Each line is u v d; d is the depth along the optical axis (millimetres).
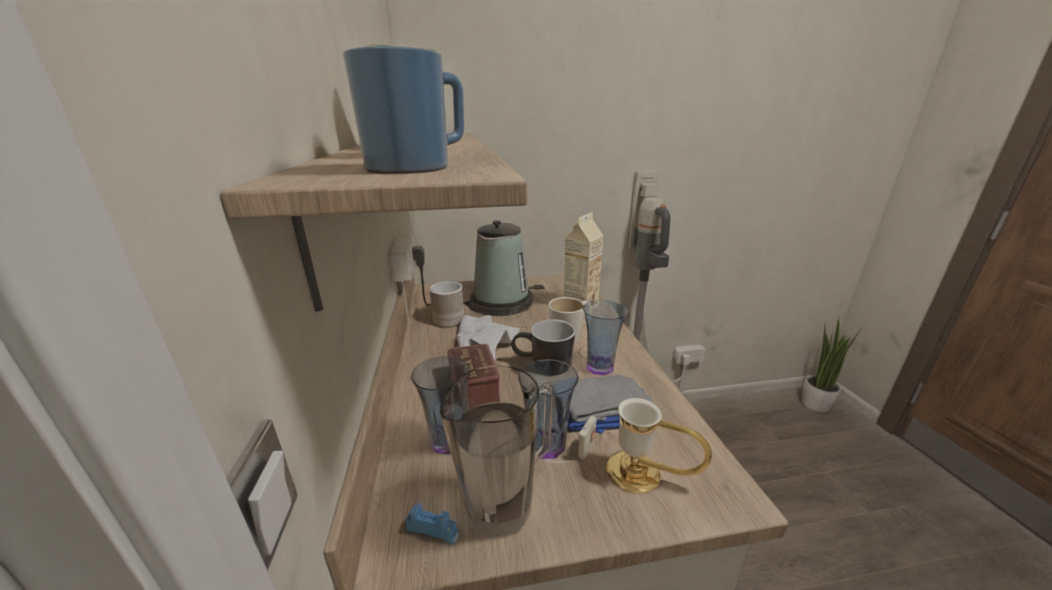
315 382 432
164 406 199
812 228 1826
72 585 187
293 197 290
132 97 212
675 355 1968
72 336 157
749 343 2047
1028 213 1385
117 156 199
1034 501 1424
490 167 392
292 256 398
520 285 1097
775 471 1702
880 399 1939
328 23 587
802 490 1616
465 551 506
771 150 1638
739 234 1774
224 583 235
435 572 483
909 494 1595
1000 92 1431
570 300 984
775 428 1934
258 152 345
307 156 461
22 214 142
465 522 542
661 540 517
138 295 188
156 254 220
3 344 144
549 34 1337
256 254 328
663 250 1489
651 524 537
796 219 1792
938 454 1711
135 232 207
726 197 1690
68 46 178
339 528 438
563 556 499
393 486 595
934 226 1663
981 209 1497
